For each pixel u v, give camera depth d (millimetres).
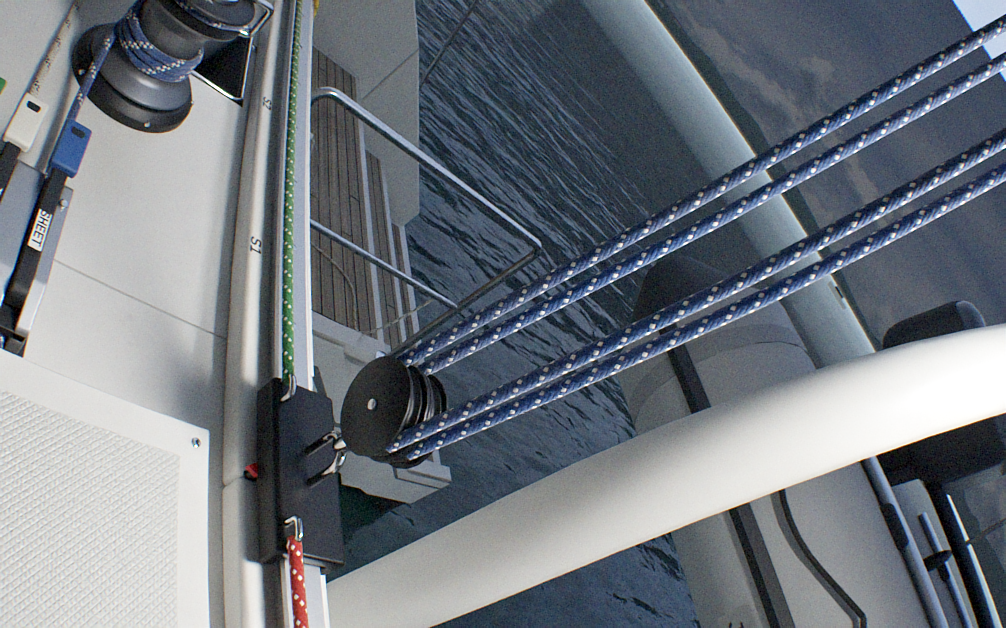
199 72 973
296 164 764
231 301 635
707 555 1186
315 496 513
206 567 429
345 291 2229
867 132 407
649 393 1394
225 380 585
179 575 408
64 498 367
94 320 504
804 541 1063
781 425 544
